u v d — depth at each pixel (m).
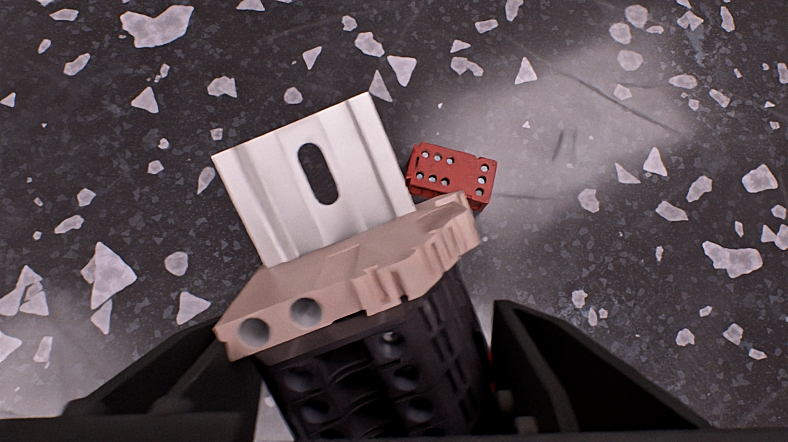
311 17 0.397
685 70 0.407
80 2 0.387
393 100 0.385
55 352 0.330
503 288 0.358
